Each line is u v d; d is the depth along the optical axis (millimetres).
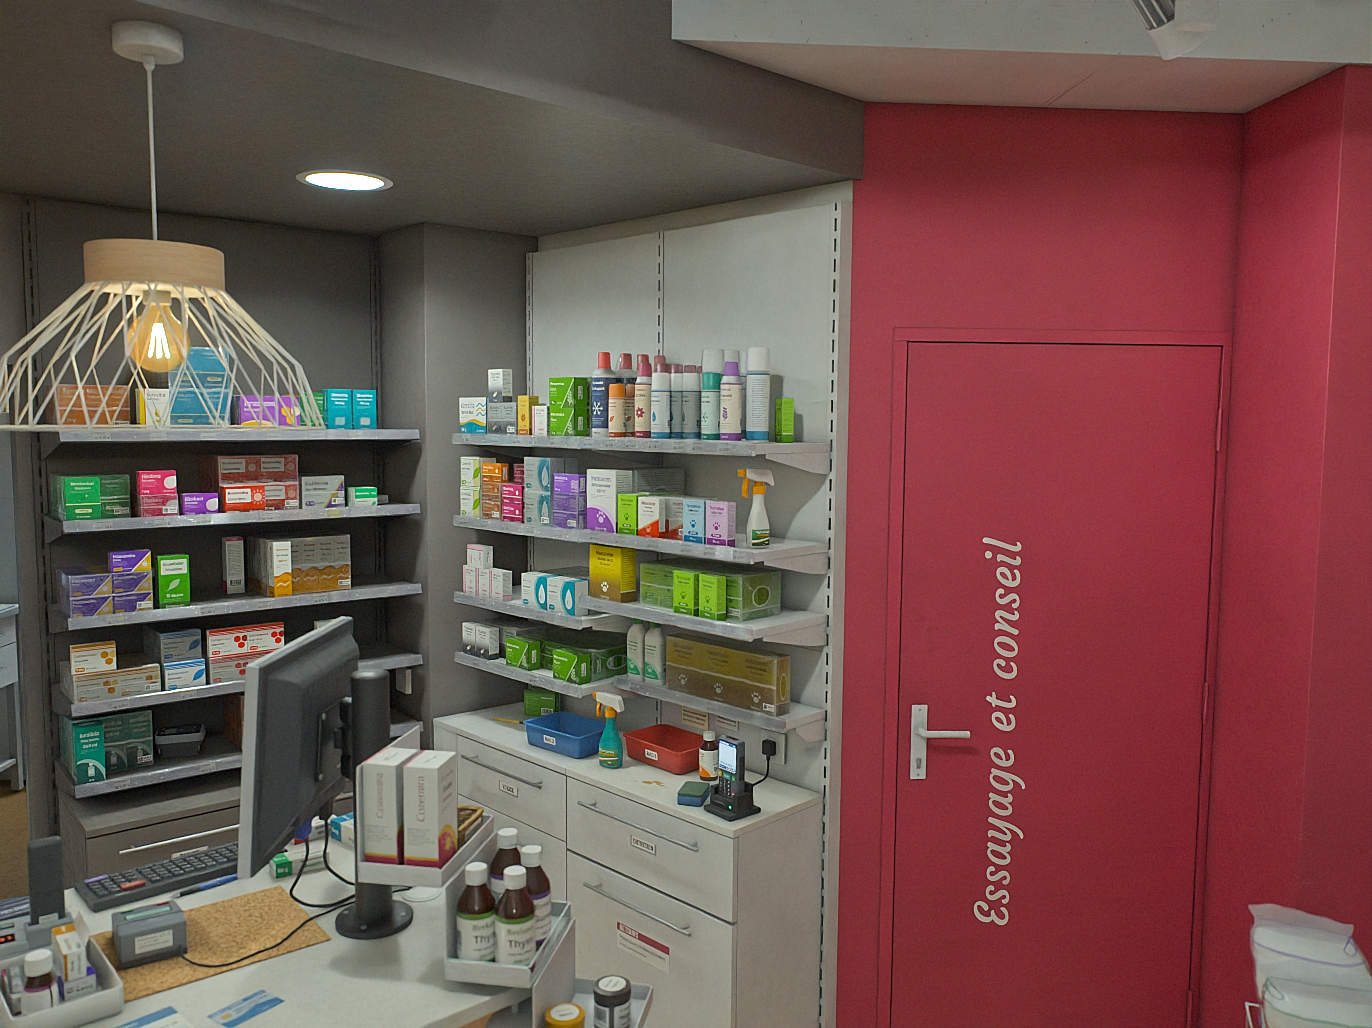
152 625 3097
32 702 3043
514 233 3503
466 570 3384
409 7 1831
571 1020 1544
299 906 1802
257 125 2212
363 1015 1484
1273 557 2606
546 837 3055
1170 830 2887
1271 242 2615
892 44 2260
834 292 2668
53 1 1551
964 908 2862
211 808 2950
